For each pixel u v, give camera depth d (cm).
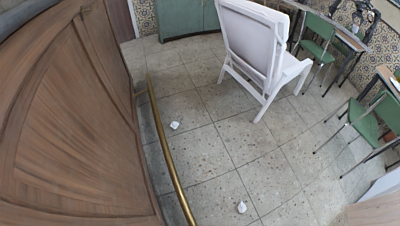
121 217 33.4
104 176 35.2
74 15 29.0
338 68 181.0
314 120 121.6
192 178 95.9
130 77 121.8
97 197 27.0
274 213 79.3
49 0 13.1
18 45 9.4
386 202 32.5
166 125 119.1
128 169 57.3
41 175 12.8
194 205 85.2
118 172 46.1
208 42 192.2
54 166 16.9
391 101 35.0
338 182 84.6
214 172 98.3
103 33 63.2
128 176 54.0
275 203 83.4
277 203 83.2
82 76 37.0
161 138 90.0
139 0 159.4
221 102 132.4
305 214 75.2
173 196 88.3
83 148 29.5
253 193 88.9
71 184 19.9
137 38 207.6
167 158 82.9
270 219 77.1
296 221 73.3
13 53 8.6
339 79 163.8
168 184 93.0
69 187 18.9
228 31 91.9
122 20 173.6
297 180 91.3
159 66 161.8
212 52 177.3
